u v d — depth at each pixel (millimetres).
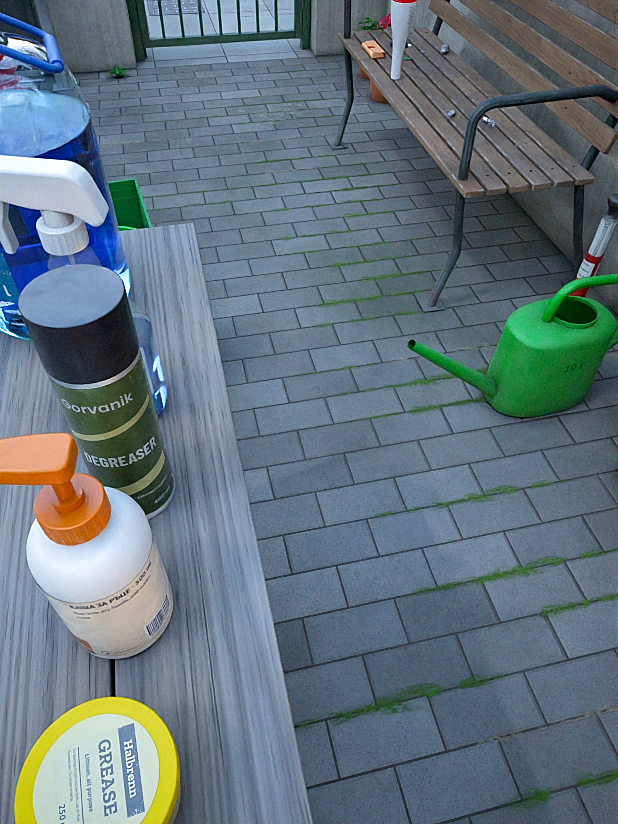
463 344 1835
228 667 434
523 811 1038
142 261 765
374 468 1521
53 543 355
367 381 1726
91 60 3231
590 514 1437
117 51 3228
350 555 1359
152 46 3356
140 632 415
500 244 2199
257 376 1735
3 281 590
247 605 465
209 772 390
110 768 333
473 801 1047
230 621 456
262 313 1923
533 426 1619
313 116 2921
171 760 336
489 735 1117
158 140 2732
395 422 1624
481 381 1569
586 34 1658
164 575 426
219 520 514
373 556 1358
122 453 446
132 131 2790
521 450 1564
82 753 338
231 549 496
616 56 1562
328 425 1614
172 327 681
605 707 1150
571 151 2028
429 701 1155
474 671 1193
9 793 381
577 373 1545
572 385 1577
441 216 2324
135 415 430
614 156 1837
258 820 373
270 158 2627
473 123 1519
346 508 1441
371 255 2144
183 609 462
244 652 441
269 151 2671
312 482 1491
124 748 340
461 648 1223
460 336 1859
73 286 380
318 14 3312
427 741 1109
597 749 1103
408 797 1050
